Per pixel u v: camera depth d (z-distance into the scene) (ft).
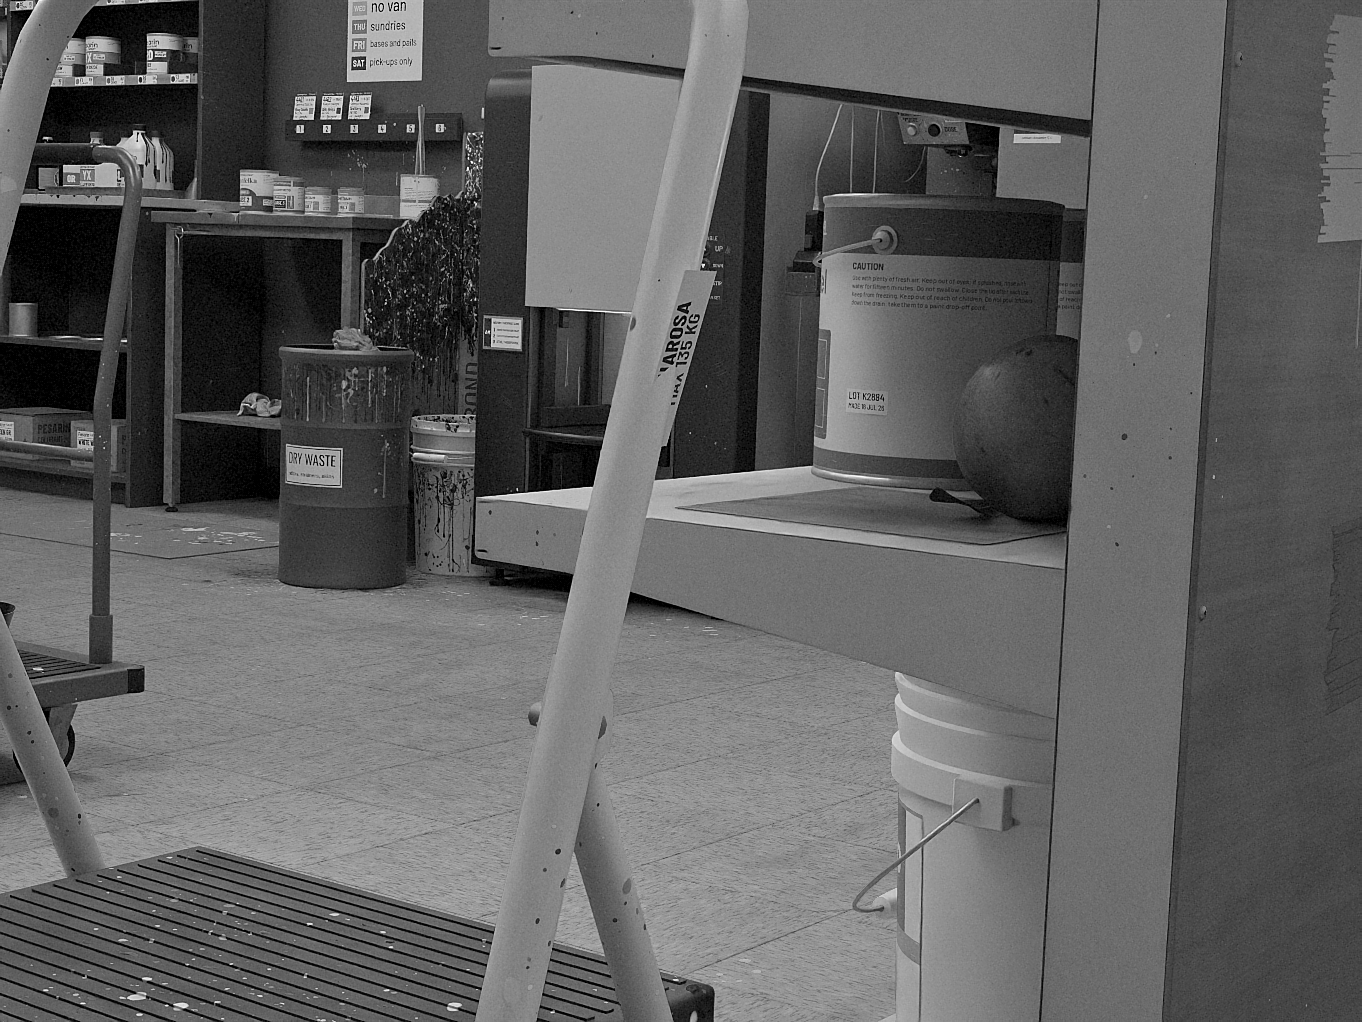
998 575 3.764
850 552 3.937
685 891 9.101
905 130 15.568
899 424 4.931
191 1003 3.078
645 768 11.269
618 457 2.710
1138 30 3.497
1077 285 5.514
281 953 3.299
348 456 16.648
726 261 15.649
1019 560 3.776
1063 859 3.678
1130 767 3.594
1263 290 3.599
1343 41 3.767
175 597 16.122
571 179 16.323
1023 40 3.667
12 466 22.406
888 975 8.116
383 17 21.256
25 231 23.632
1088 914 3.658
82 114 23.826
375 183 21.476
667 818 10.277
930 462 4.923
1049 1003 3.713
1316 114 3.706
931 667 3.855
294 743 11.540
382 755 11.342
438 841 9.729
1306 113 3.670
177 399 21.085
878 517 4.319
